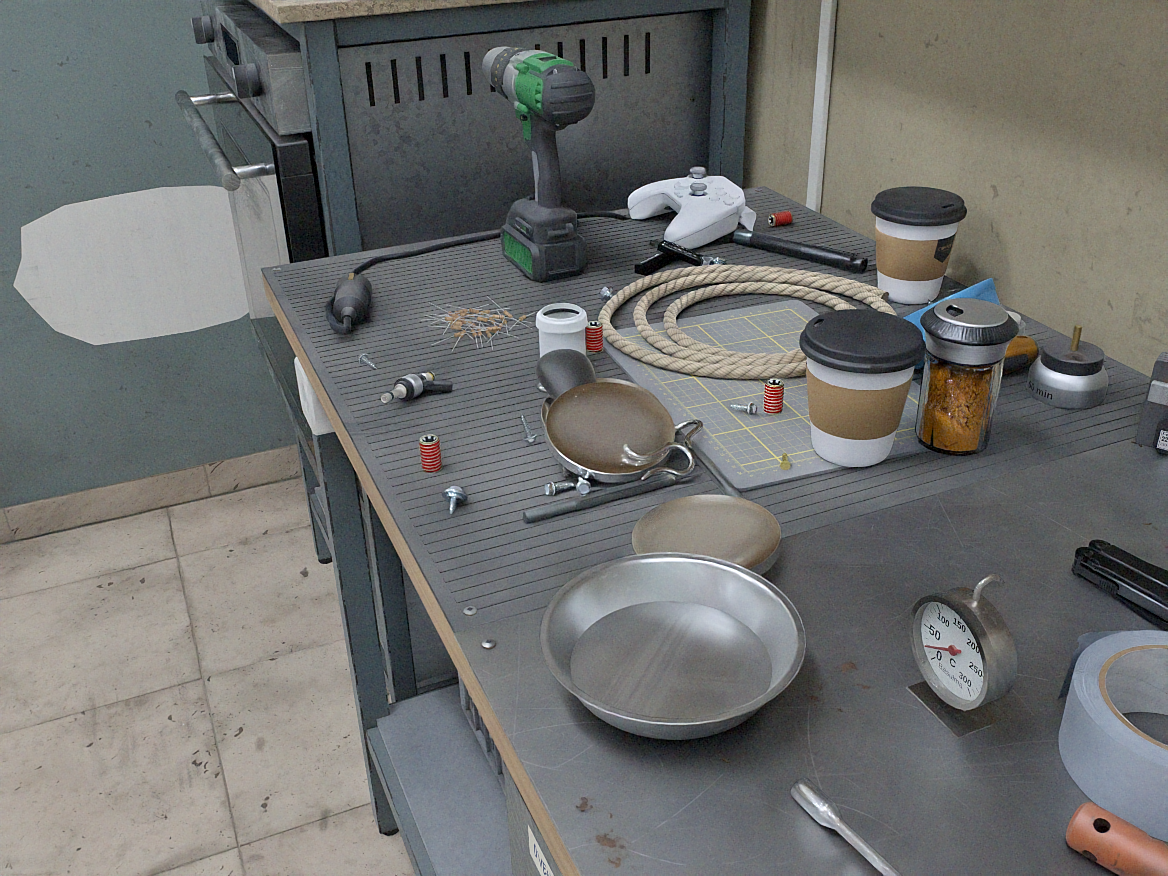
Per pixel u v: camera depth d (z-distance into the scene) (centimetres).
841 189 134.8
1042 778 58.3
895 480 83.8
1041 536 77.2
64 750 183.7
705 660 65.0
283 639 206.9
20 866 163.6
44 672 200.5
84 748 183.9
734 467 85.3
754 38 145.1
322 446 133.5
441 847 135.8
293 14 118.8
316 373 102.6
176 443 241.6
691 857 54.5
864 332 81.9
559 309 101.1
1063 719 59.6
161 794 174.9
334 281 121.9
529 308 114.2
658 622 68.1
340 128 126.9
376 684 152.5
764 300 114.3
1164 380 84.5
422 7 123.7
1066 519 78.9
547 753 60.7
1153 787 53.6
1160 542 76.2
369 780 161.9
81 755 182.6
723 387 96.9
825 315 84.9
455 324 109.6
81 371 226.9
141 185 215.9
